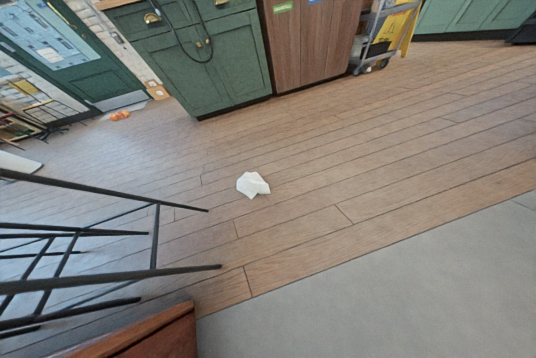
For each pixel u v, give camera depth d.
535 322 0.329
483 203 0.512
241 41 1.086
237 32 1.038
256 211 0.666
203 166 0.984
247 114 1.442
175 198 0.825
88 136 1.961
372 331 0.365
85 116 2.714
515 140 0.660
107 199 0.939
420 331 0.351
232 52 1.124
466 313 0.356
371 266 0.452
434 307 0.372
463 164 0.628
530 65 1.064
